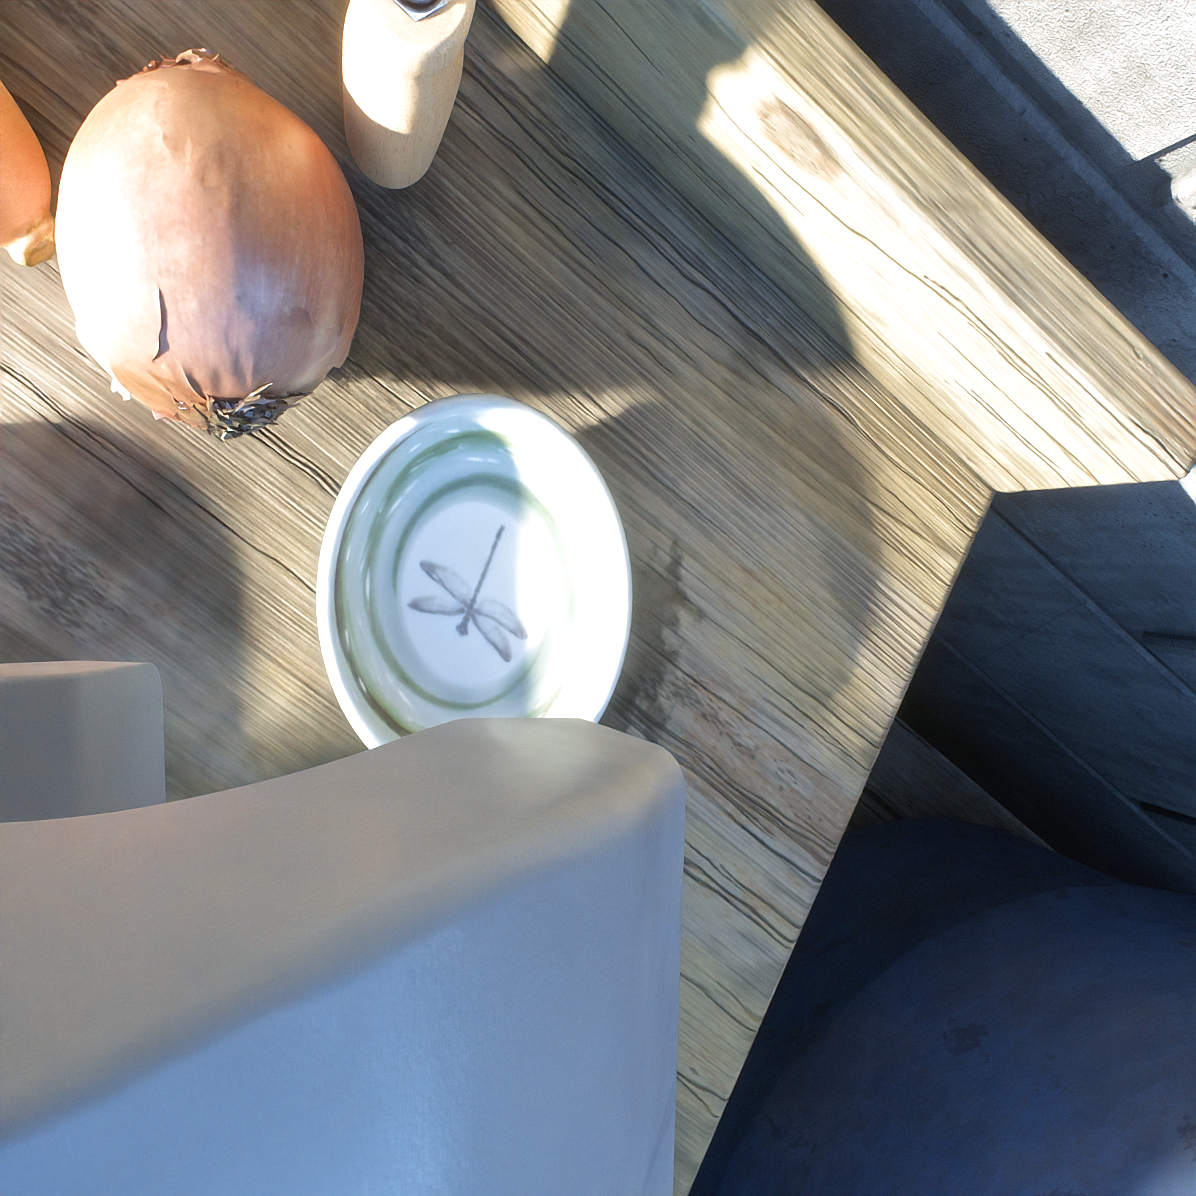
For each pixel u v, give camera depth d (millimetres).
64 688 140
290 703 347
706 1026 385
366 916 78
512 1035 91
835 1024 594
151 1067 65
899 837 776
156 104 272
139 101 273
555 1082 98
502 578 354
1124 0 287
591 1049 105
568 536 357
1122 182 346
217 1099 69
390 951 79
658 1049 131
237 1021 69
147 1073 65
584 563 357
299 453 346
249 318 277
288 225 277
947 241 302
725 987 386
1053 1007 536
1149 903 628
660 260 374
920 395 382
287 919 77
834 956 658
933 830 786
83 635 332
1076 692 753
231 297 273
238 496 342
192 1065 67
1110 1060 490
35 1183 61
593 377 369
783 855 391
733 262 381
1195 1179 420
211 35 338
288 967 73
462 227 357
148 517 336
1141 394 317
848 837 792
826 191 315
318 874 83
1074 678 732
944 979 588
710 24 287
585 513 353
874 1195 504
